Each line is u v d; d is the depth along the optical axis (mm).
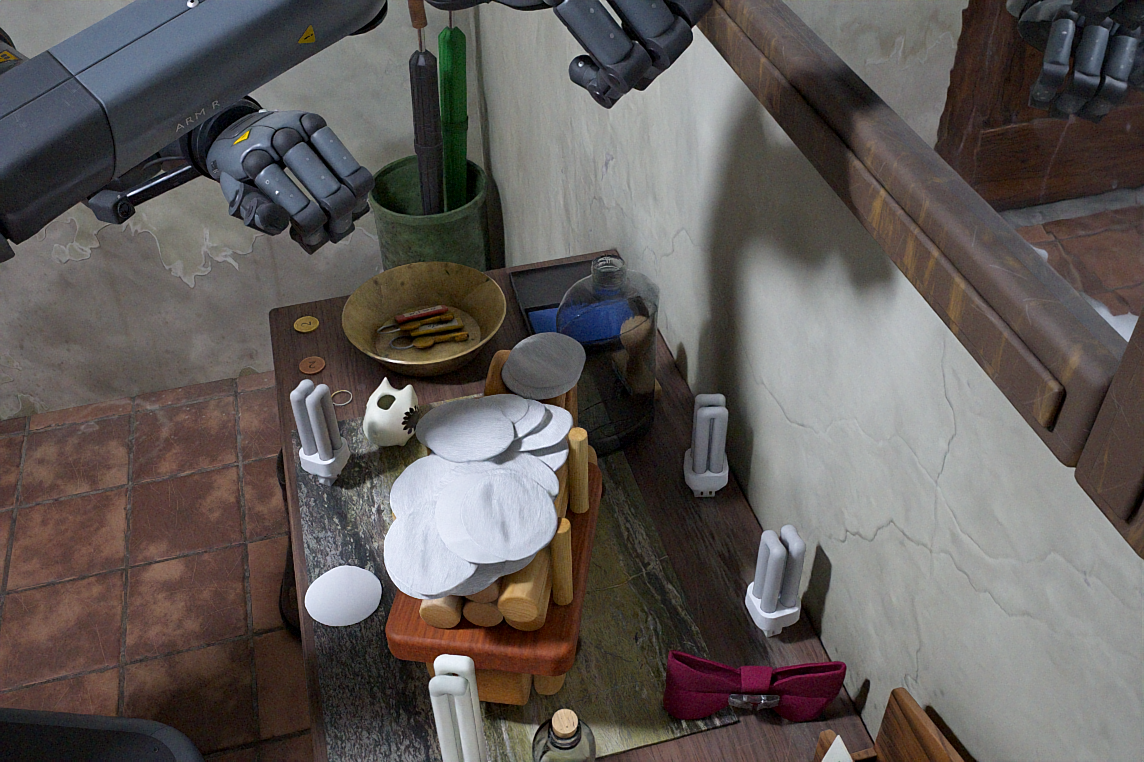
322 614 823
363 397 1010
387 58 1887
